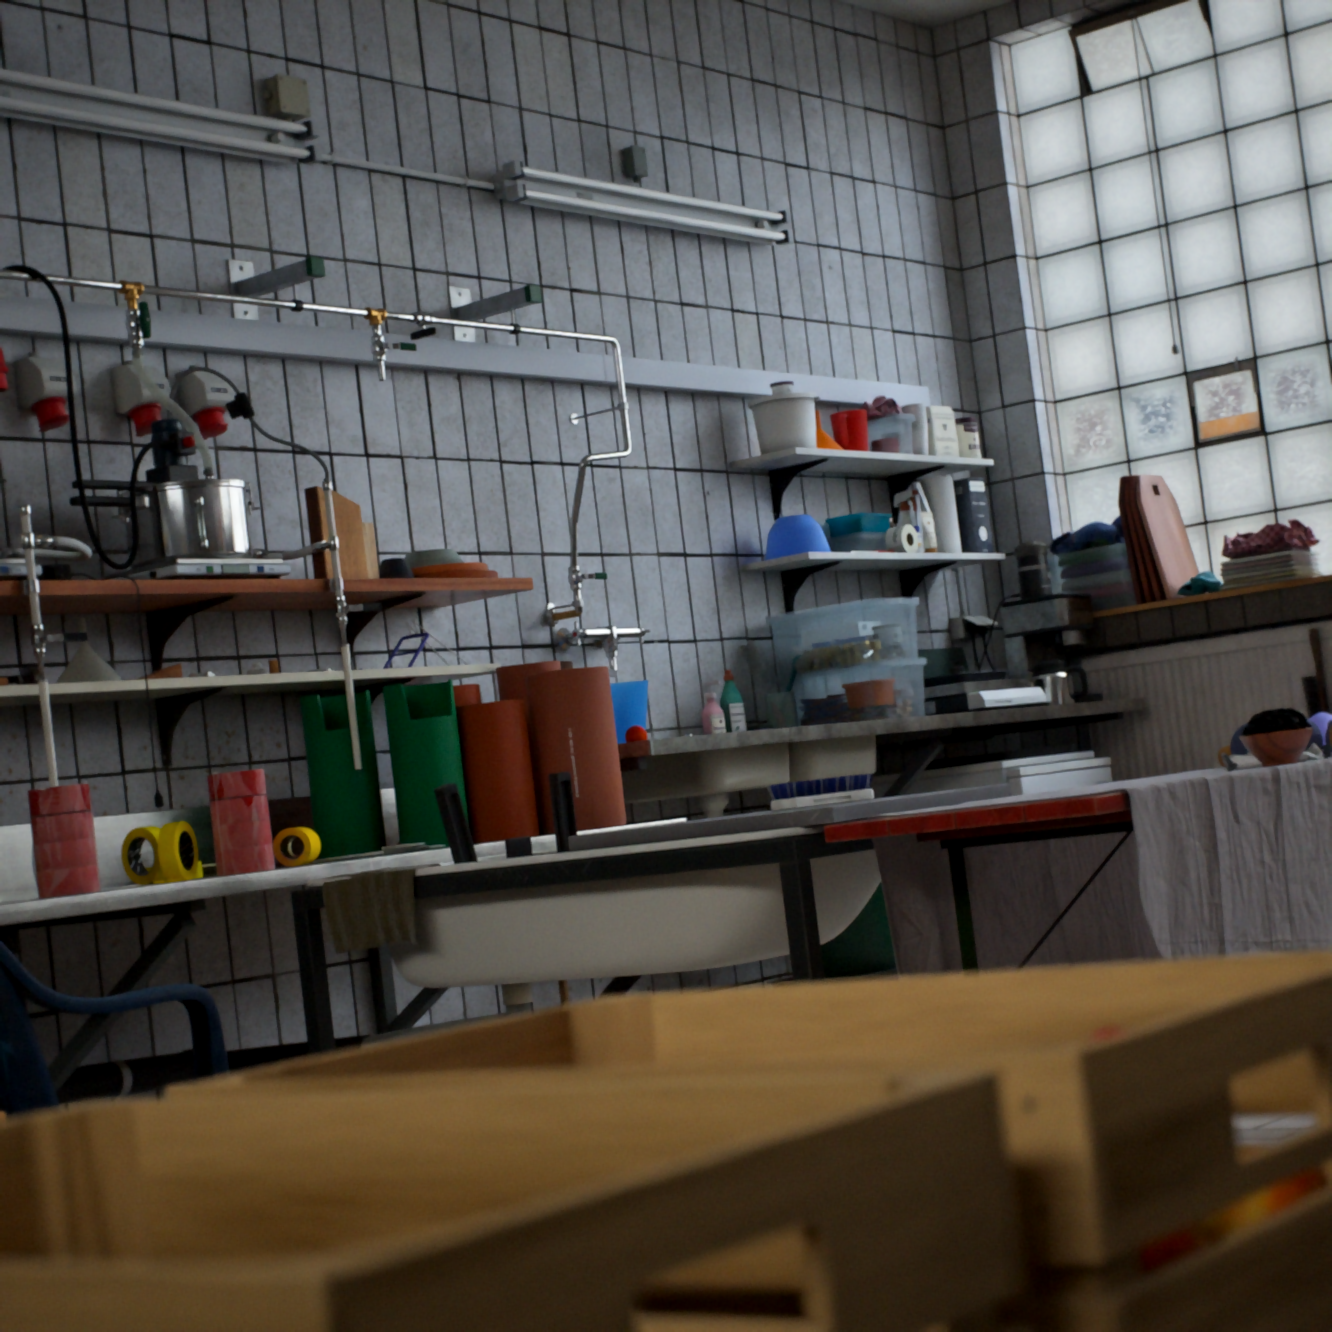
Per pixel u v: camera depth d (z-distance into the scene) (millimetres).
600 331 7216
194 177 6094
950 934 4487
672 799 7200
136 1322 682
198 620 5929
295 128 6257
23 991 3922
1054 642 8168
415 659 6205
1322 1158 1091
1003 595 8733
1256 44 8232
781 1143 800
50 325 5627
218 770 5918
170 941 5025
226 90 6211
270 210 6275
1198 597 8096
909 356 8465
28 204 5698
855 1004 1389
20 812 5474
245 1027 5883
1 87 5620
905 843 4397
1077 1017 1307
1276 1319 1037
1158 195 8461
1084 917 4882
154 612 5792
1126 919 5026
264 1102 1125
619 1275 730
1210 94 8331
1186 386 8425
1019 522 8682
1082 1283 947
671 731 7236
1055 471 8677
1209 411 8379
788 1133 805
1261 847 4338
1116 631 8295
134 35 6004
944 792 4598
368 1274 652
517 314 6947
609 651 6934
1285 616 7926
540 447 6951
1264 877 4332
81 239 5802
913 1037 1367
